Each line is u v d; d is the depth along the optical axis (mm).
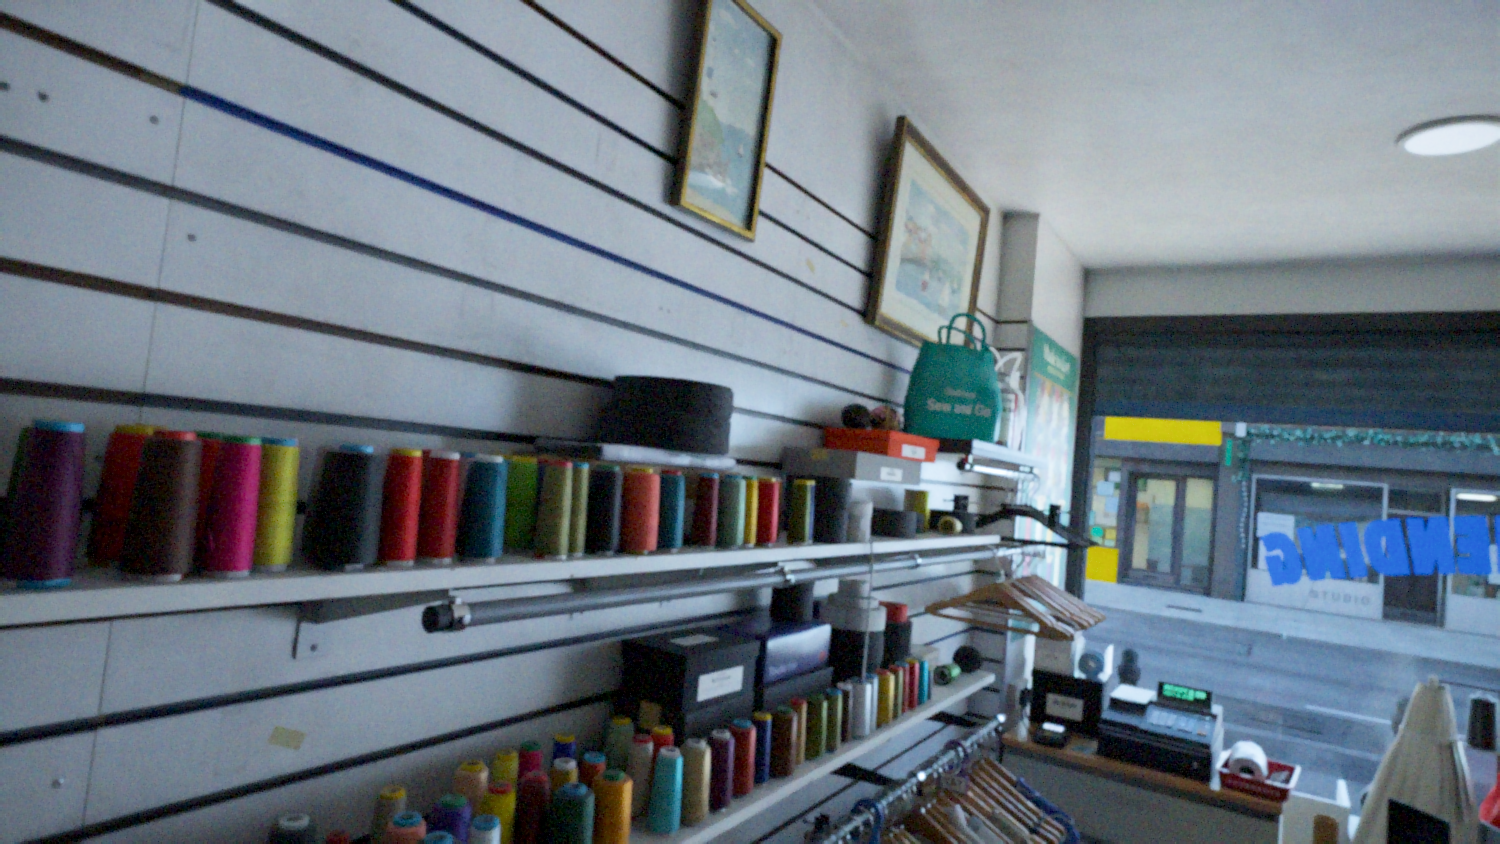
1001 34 1871
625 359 1372
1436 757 2588
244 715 890
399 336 1024
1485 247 2946
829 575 1495
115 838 796
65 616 562
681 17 1453
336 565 750
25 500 561
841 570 1536
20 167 714
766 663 1516
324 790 970
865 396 2188
